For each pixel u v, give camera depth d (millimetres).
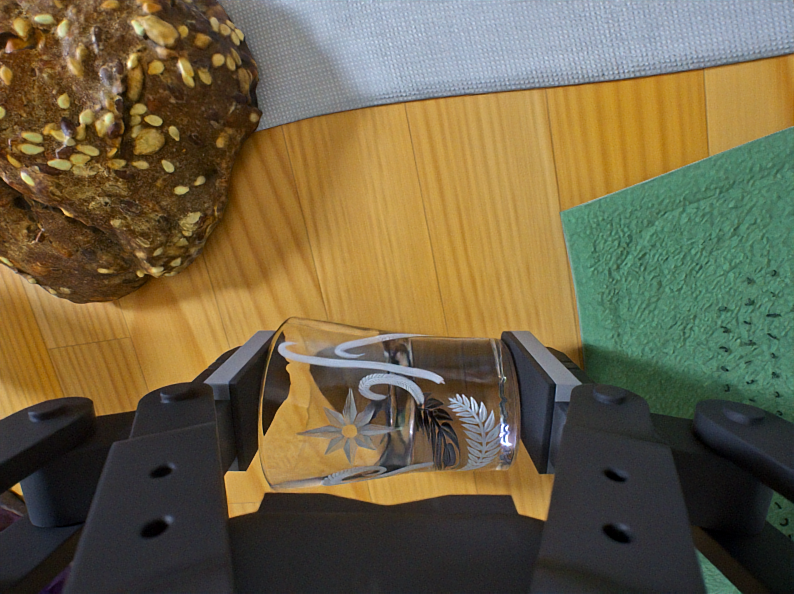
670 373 117
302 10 116
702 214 107
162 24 98
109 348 153
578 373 93
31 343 159
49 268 123
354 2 114
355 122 121
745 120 105
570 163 114
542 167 115
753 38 101
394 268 129
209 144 117
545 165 115
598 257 113
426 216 124
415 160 121
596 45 106
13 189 108
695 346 114
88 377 158
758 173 103
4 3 94
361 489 148
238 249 136
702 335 114
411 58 114
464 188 120
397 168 122
